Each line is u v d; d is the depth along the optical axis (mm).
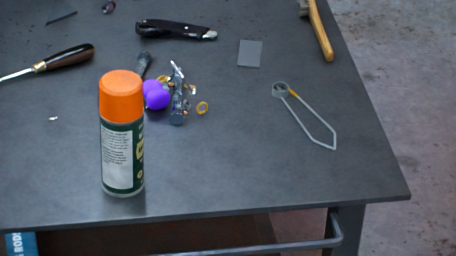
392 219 2997
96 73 1967
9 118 1858
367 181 1775
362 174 1787
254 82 1967
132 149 1666
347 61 2029
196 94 1932
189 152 1811
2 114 1865
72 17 2102
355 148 1837
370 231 2957
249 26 2104
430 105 3399
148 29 2041
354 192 1753
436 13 3807
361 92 1958
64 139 1822
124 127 1635
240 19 2121
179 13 2128
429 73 3530
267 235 2585
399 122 3327
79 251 2500
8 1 2135
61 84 1937
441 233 2962
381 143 1850
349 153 1827
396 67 3547
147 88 1881
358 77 1992
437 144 3254
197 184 1751
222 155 1809
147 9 2134
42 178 1746
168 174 1767
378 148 1840
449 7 3841
